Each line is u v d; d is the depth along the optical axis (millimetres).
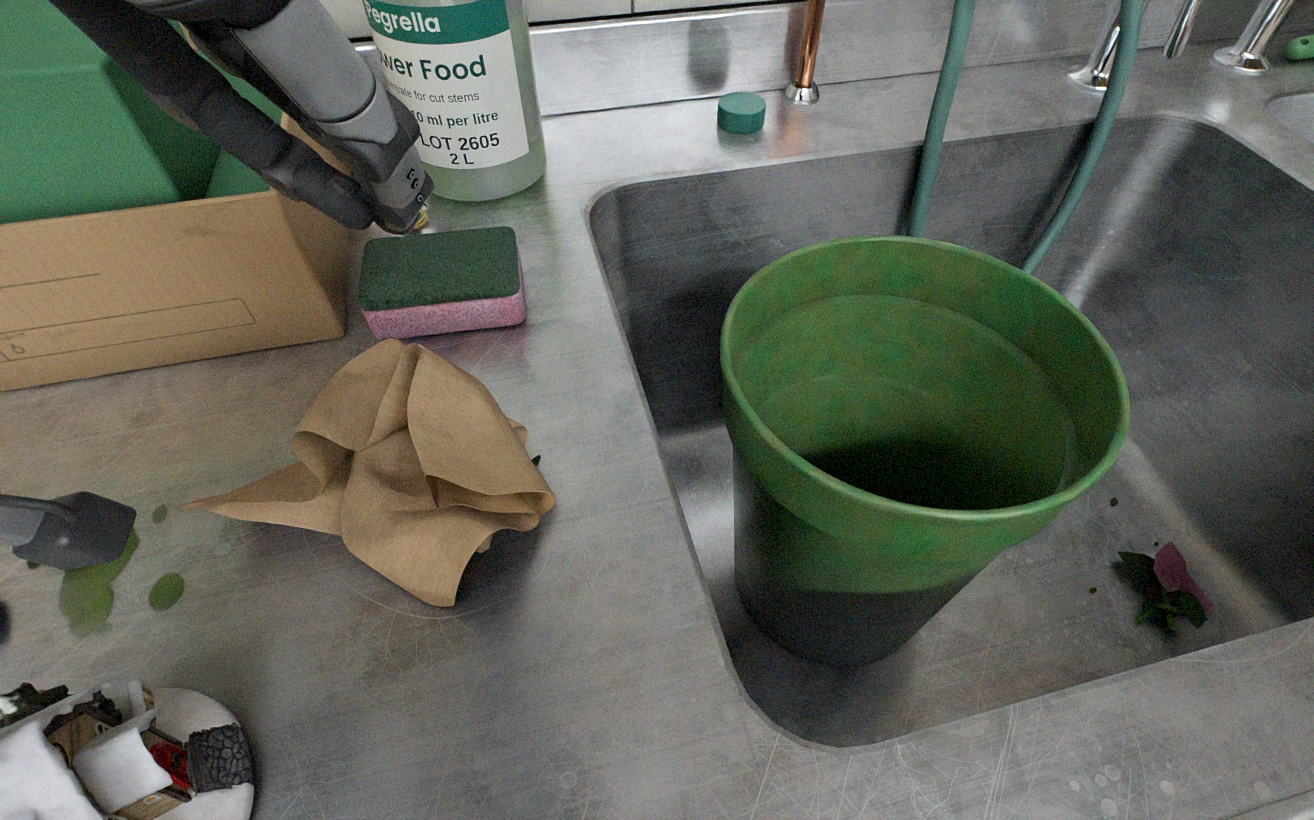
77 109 312
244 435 384
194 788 261
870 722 586
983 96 645
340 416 333
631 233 584
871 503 366
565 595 326
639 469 372
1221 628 642
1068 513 719
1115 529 708
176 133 358
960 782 278
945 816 270
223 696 295
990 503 554
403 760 280
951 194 642
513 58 465
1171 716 295
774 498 428
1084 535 703
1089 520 714
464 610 321
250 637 311
